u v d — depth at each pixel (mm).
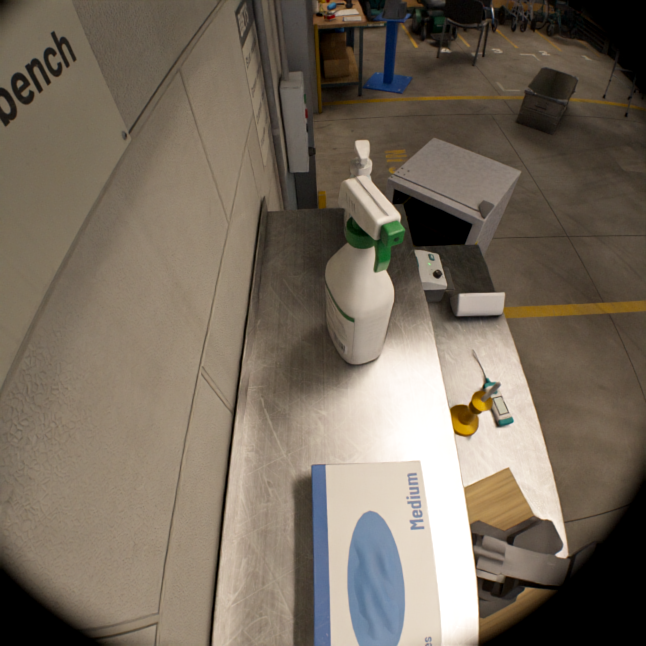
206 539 327
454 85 3946
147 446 232
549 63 4241
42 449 141
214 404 376
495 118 3438
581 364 1843
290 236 675
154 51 255
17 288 133
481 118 3455
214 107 407
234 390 457
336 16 3489
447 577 340
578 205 2587
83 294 177
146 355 239
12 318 130
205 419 347
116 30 202
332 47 4010
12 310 130
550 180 2792
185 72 318
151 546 224
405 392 473
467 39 4871
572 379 1801
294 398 484
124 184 217
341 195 350
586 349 1891
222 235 427
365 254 364
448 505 385
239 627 331
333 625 286
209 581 324
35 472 135
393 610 286
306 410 473
